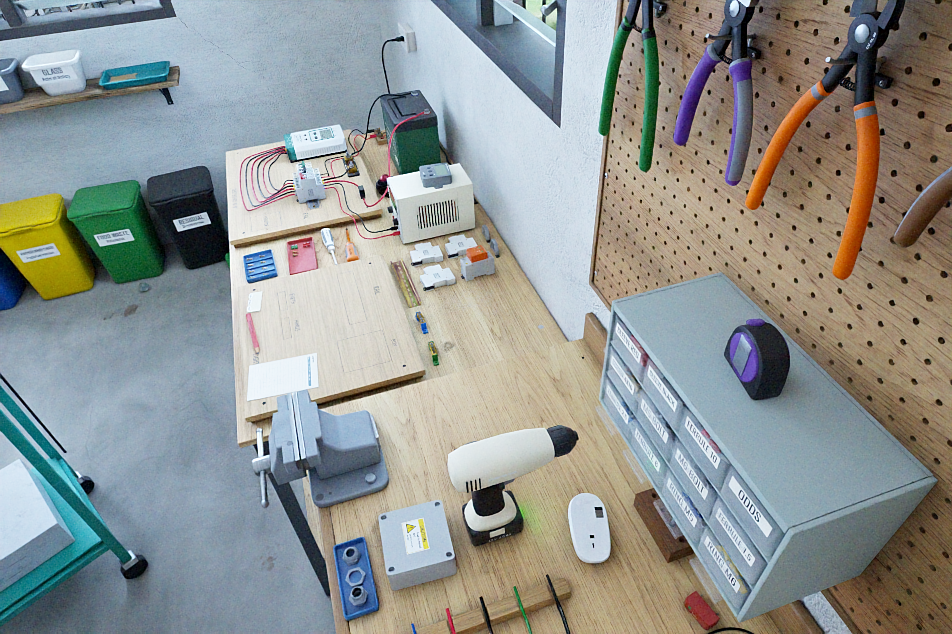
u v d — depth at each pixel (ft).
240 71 9.090
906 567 1.928
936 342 1.639
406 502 3.304
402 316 4.748
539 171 4.367
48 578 5.362
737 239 2.329
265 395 4.203
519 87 4.340
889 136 1.624
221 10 8.520
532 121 4.260
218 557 6.184
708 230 2.490
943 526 1.760
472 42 5.126
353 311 4.820
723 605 2.829
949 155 1.485
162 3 8.255
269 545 6.254
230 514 6.539
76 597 5.947
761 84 2.017
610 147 3.113
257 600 5.842
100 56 8.418
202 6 8.420
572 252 4.145
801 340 2.130
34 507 5.501
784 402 1.967
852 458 1.802
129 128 9.109
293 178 6.111
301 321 4.761
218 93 9.187
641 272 3.122
